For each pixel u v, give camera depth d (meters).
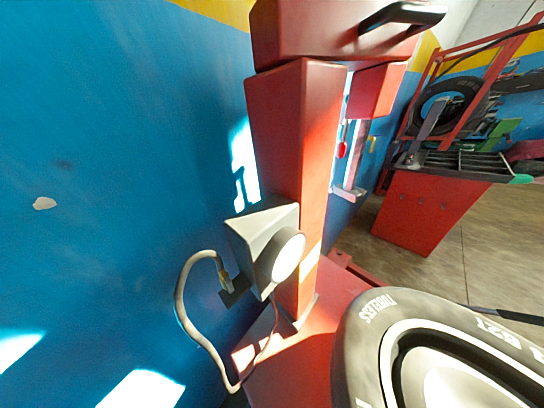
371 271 1.408
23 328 0.258
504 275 1.342
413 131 1.902
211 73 0.308
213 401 0.799
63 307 0.276
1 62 0.183
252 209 0.287
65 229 0.244
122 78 0.233
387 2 0.248
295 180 0.276
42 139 0.207
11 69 0.186
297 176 0.268
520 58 2.732
